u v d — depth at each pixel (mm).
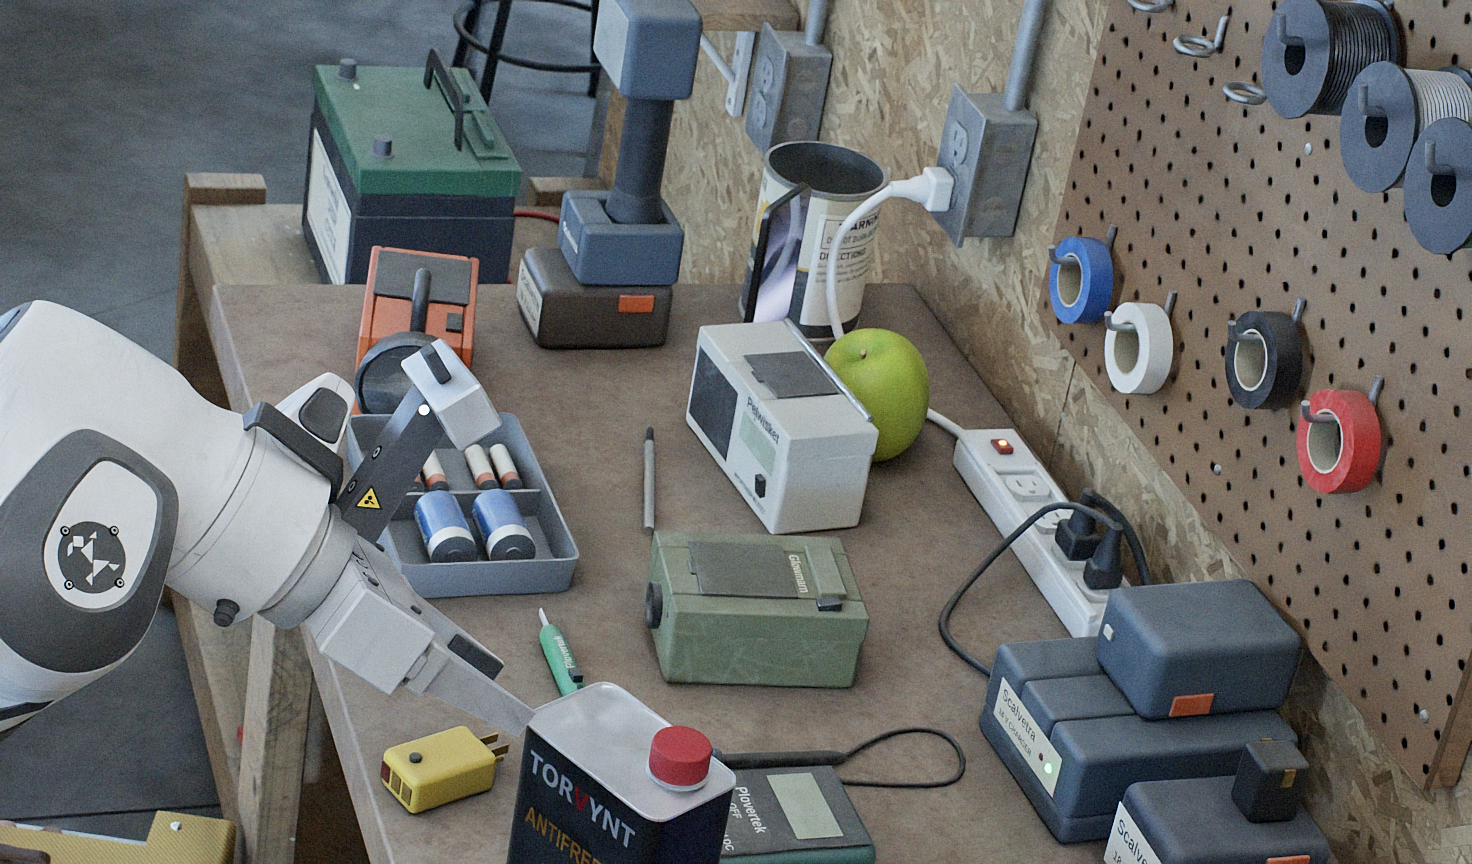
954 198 2211
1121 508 2069
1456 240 1516
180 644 3327
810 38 2600
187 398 1294
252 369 2113
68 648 1212
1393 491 1682
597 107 4261
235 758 2960
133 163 4435
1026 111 2196
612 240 2176
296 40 4972
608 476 2060
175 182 4401
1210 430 1891
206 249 3030
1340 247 1733
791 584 1852
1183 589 1800
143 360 1287
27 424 1241
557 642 1831
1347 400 1686
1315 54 1650
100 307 4011
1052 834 1764
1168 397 1946
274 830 2378
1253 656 1761
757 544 1889
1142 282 1979
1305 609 1780
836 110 2593
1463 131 1512
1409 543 1668
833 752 1785
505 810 1696
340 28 5053
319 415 1353
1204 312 1896
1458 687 1623
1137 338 1966
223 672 3090
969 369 2304
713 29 2651
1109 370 1967
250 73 4814
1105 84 2027
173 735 3173
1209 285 1888
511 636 1858
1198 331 1904
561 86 4985
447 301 2093
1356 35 1649
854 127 2552
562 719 1462
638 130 2160
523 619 1878
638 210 2191
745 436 2046
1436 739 1654
